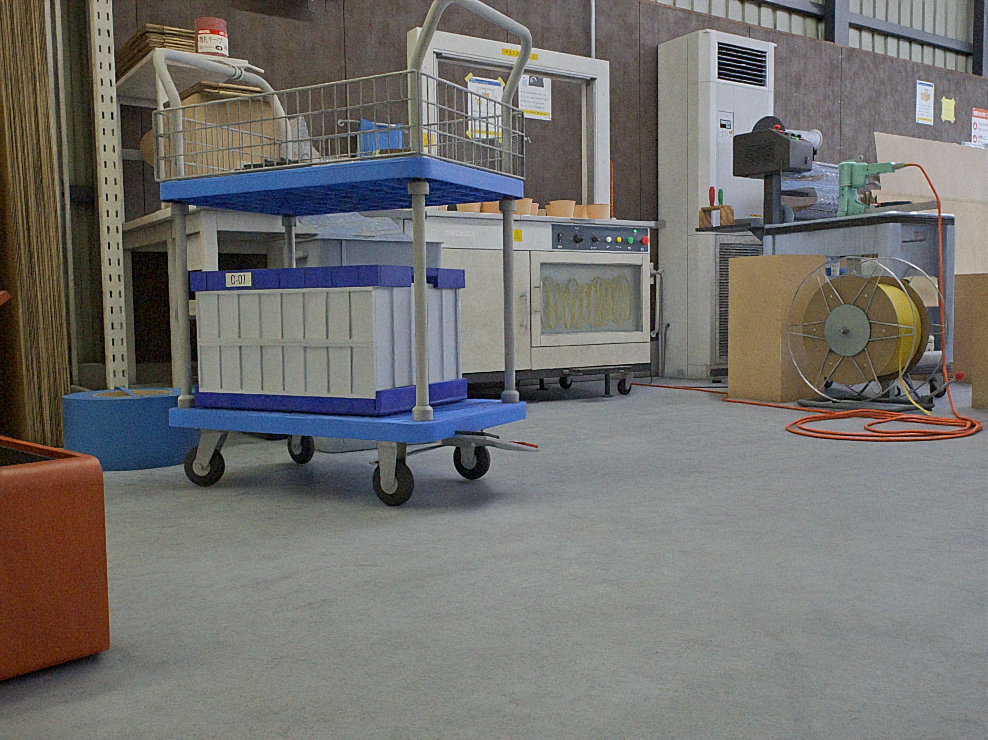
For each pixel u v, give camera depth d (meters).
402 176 1.838
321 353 2.028
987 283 3.601
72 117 3.805
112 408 2.464
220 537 1.733
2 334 3.183
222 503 2.038
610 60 5.176
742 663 1.091
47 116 2.838
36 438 2.865
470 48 4.031
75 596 1.107
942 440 2.812
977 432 2.973
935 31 7.154
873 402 3.899
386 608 1.308
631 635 1.187
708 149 5.123
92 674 1.087
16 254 2.811
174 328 3.137
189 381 2.223
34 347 2.847
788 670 1.069
